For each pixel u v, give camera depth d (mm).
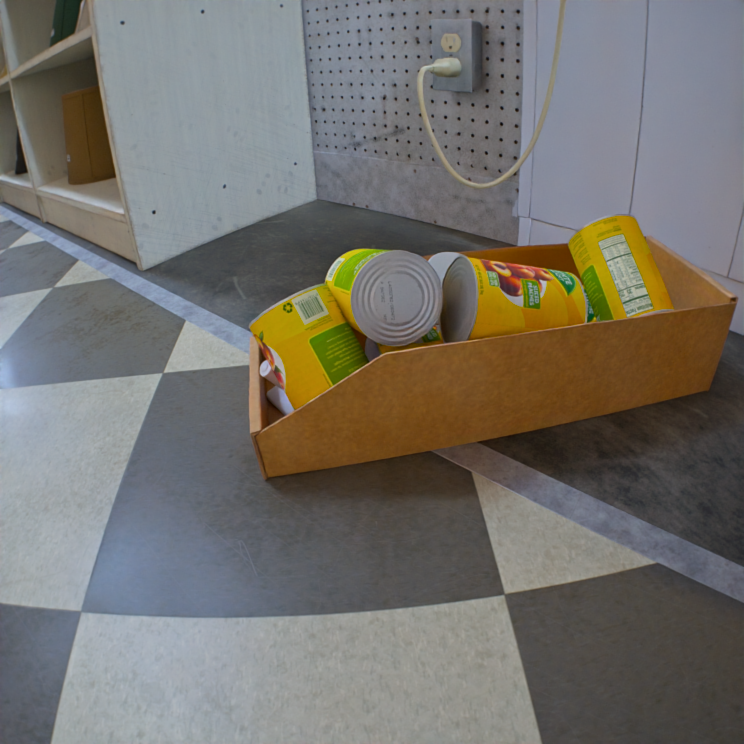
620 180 605
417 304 419
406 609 329
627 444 444
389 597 337
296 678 288
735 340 576
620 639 295
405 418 422
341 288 431
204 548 372
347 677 289
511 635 307
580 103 585
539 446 450
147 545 373
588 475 418
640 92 526
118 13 586
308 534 384
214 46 734
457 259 421
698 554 339
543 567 349
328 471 437
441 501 406
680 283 506
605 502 393
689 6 428
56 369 583
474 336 395
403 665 295
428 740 253
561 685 274
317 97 926
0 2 806
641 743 234
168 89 710
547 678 279
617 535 364
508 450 448
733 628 284
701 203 546
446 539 376
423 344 449
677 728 236
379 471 435
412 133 838
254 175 914
